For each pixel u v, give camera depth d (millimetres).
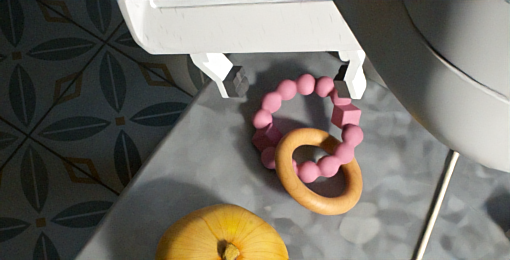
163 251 628
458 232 704
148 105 1539
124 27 1592
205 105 726
